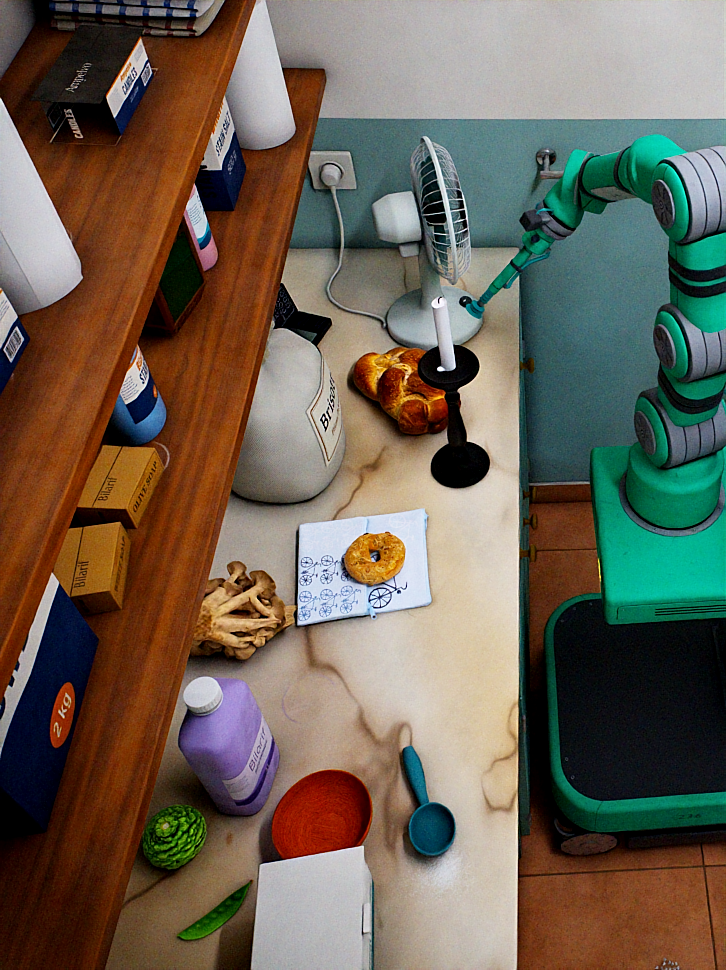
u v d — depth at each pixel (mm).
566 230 1594
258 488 1618
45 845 921
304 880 1165
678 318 1299
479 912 1265
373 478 1704
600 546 1580
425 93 1858
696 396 1381
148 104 1172
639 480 1546
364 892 1169
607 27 1785
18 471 818
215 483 1189
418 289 1993
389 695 1447
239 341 1347
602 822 2021
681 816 2034
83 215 1035
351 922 1138
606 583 1530
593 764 2043
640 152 1299
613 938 2082
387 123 1897
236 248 1473
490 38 1787
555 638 2227
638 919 2106
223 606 1410
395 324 1922
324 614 1509
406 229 1738
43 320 933
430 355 1557
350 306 1986
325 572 1562
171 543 1132
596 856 2183
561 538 2722
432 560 1600
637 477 1548
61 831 929
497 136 1931
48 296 941
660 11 1770
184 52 1250
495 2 1740
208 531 1144
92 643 1036
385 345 1918
